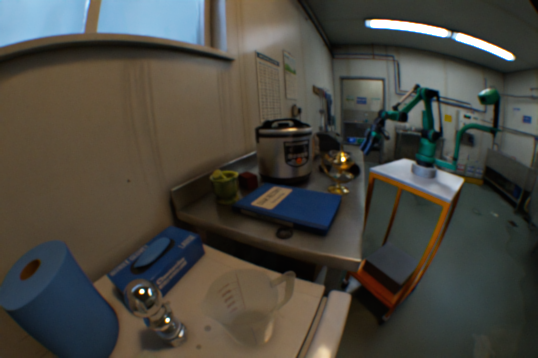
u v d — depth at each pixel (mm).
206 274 401
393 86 3058
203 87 657
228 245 962
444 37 1446
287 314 295
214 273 404
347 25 2241
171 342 212
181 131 610
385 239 1198
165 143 559
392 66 2874
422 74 2571
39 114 185
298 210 525
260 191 666
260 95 1036
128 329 230
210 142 753
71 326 118
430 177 646
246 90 915
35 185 204
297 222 470
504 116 1535
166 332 213
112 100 363
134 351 189
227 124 831
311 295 331
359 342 737
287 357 211
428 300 824
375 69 3105
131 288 178
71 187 298
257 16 856
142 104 452
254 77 958
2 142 104
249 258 1192
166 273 340
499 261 711
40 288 94
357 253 363
